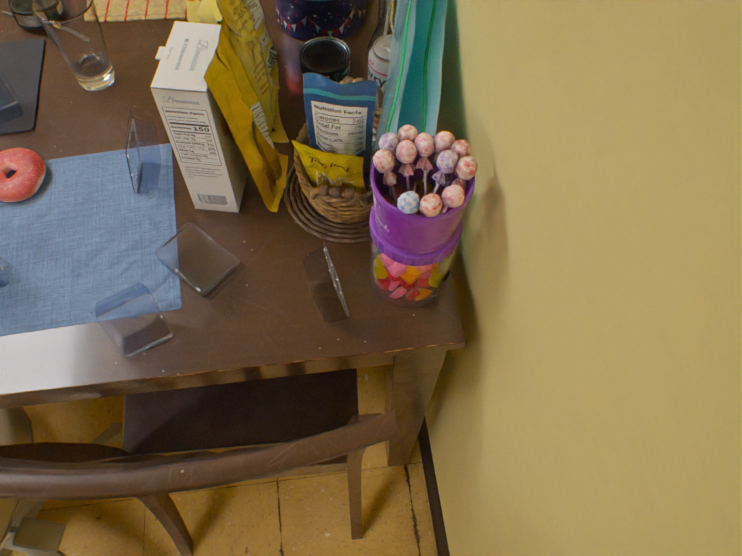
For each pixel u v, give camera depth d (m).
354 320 0.838
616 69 0.424
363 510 1.442
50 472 0.507
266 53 1.019
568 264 0.541
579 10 0.469
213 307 0.842
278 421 1.076
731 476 0.345
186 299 0.846
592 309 0.502
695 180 0.351
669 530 0.417
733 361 0.334
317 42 1.053
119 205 0.917
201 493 1.450
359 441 0.520
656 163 0.388
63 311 0.831
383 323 0.837
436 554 1.400
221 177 0.847
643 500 0.449
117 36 1.092
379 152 0.672
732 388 0.337
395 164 0.708
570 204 0.523
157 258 0.875
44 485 0.500
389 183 0.695
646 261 0.412
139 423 1.069
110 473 0.507
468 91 0.798
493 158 0.723
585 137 0.482
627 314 0.445
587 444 0.539
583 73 0.474
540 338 0.630
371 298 0.855
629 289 0.439
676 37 0.353
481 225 0.804
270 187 0.901
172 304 0.841
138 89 1.032
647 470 0.439
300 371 0.893
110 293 0.847
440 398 1.228
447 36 0.875
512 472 0.779
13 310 0.831
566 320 0.558
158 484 0.503
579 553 0.582
